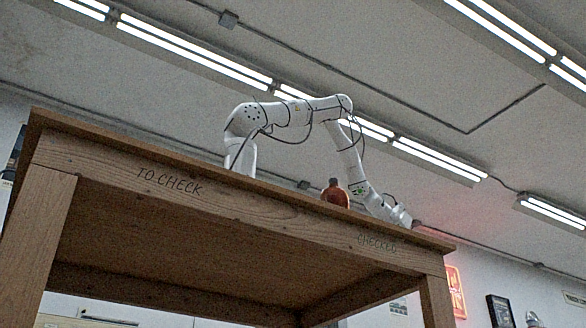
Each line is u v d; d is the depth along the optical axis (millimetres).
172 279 1656
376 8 3047
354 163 1710
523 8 3032
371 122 3949
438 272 1364
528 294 6281
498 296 5765
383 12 3073
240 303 1814
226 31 3222
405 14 3084
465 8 2931
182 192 1030
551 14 3068
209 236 1355
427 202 5172
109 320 2617
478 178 4599
